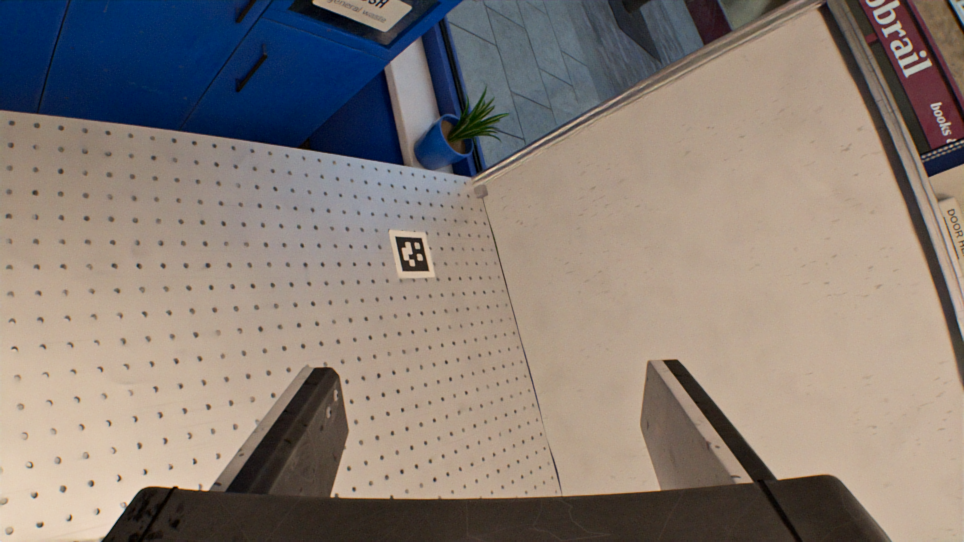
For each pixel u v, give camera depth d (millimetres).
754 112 677
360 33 1065
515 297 939
